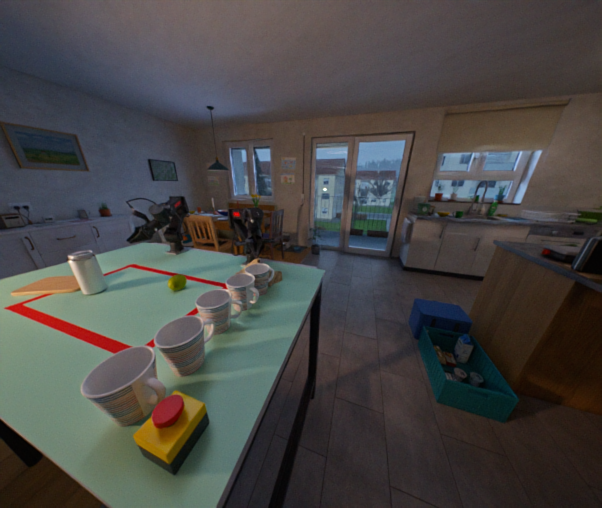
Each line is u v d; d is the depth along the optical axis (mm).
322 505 798
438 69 1784
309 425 1062
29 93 1994
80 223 2188
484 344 1499
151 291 715
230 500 806
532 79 1924
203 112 2970
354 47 1516
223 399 362
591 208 2480
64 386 380
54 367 419
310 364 1085
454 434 1033
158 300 661
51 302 641
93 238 2320
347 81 2016
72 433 310
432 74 1865
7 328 526
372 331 1751
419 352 1538
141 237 883
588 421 1100
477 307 1634
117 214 2759
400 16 1232
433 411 1138
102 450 291
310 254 3652
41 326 535
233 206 4212
